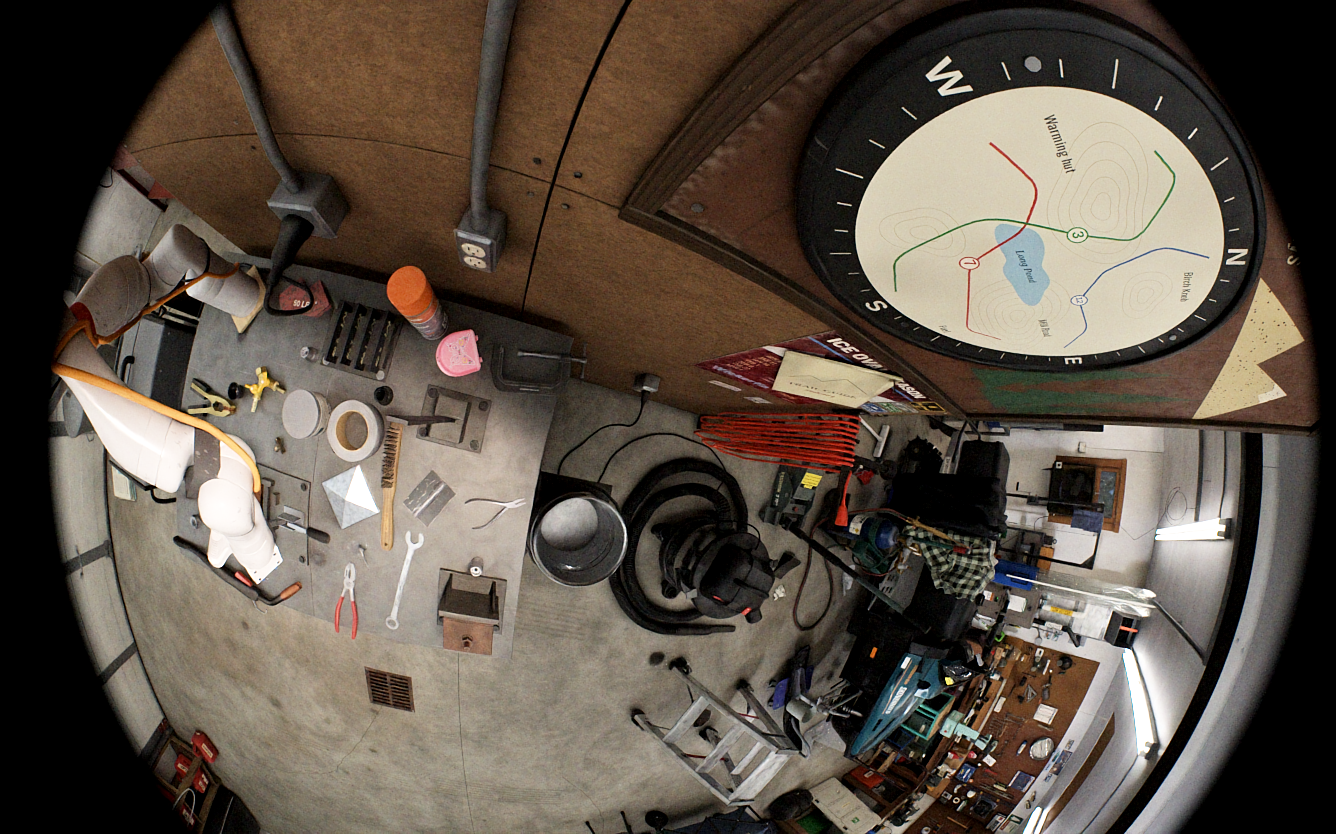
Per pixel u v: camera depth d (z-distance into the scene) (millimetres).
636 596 1692
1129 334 176
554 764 1520
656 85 176
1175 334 121
